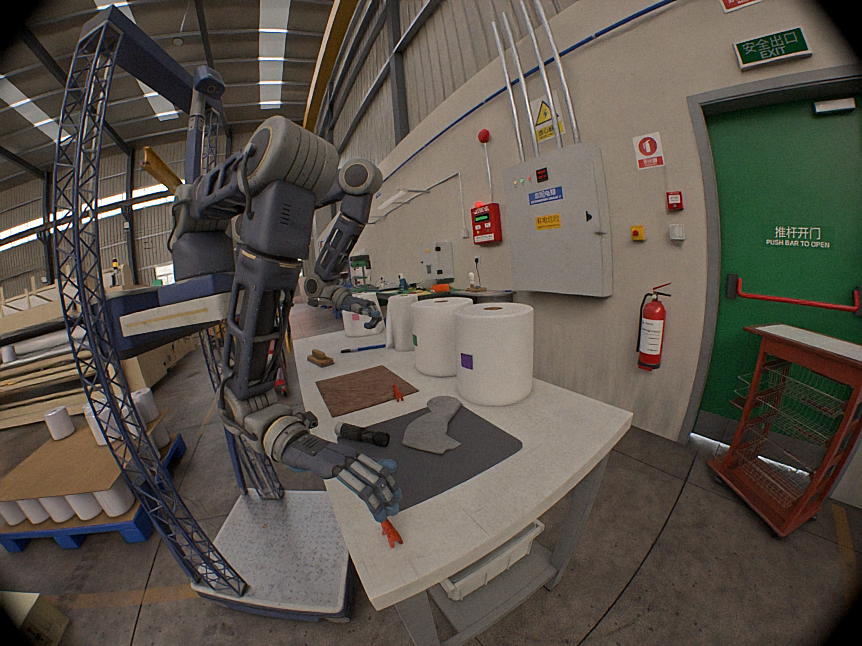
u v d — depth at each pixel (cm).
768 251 70.0
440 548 26.8
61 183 537.6
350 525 30.8
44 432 116.8
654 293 120.3
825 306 43.7
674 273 114.4
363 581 22.1
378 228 499.3
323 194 28.5
